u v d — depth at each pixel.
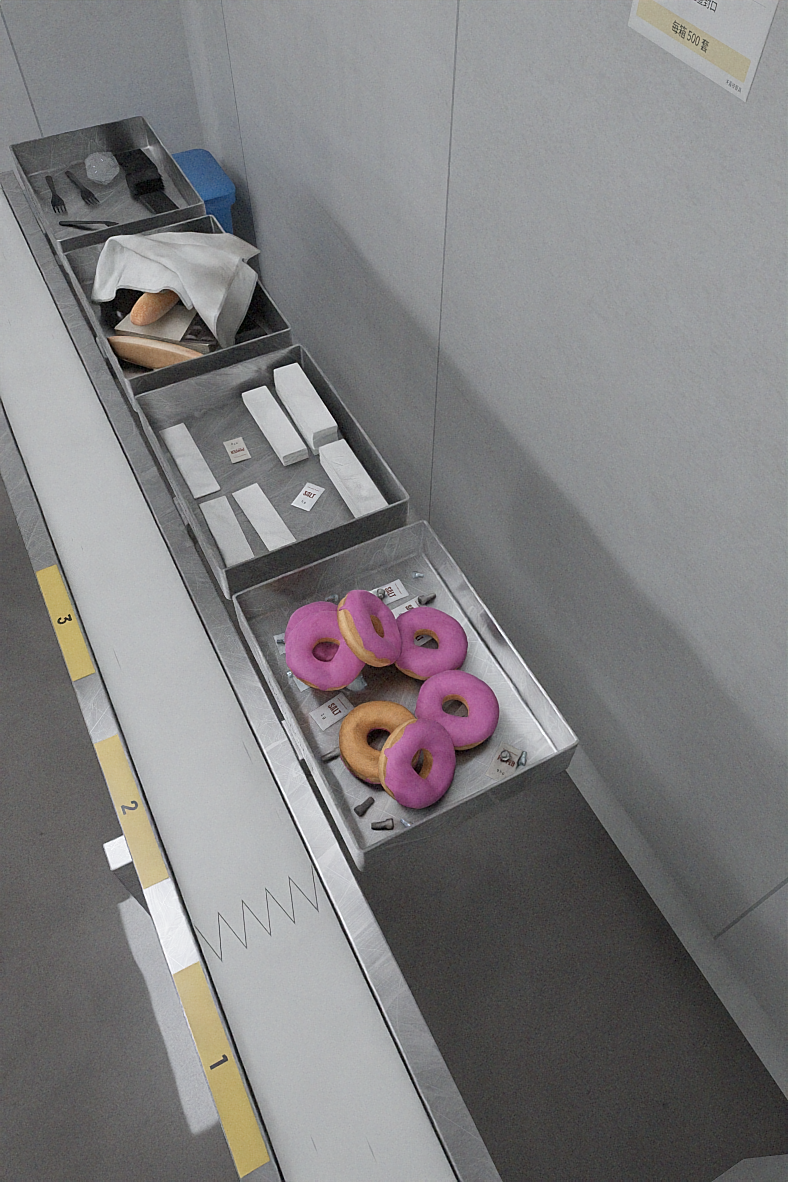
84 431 1.393
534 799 1.925
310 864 0.987
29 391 1.447
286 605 1.166
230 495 1.283
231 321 1.457
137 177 1.748
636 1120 1.570
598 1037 1.648
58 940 1.743
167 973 1.709
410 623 1.105
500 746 1.047
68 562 1.238
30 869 1.826
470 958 1.729
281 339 1.415
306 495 1.280
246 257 1.520
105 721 1.078
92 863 1.834
